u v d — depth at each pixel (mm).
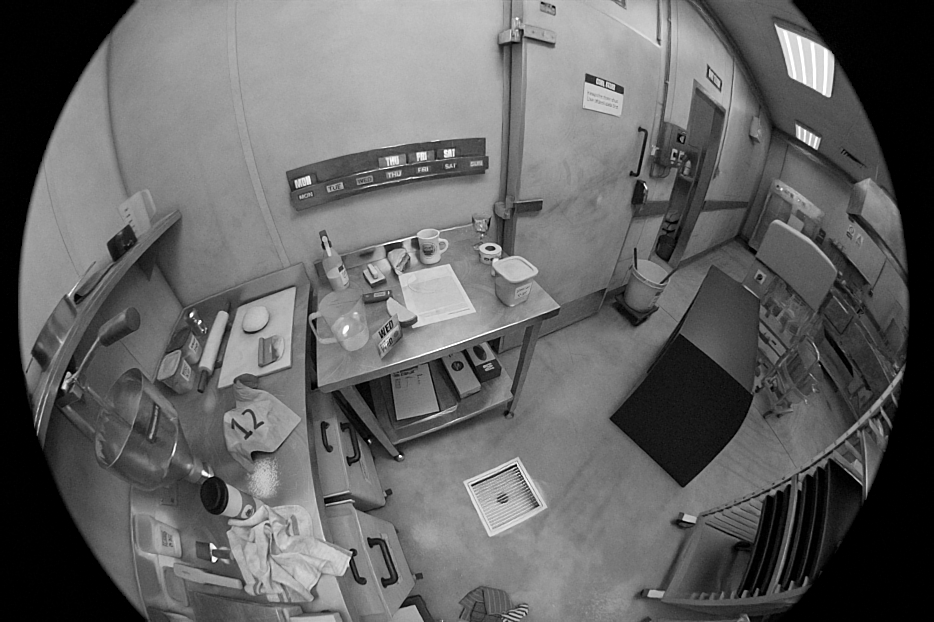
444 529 986
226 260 777
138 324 140
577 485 1116
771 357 1487
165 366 506
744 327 841
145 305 499
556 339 1903
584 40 657
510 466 1238
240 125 528
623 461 1174
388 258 1003
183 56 223
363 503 819
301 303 915
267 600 197
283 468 461
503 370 1391
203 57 282
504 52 707
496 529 982
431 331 779
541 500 1078
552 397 1544
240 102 478
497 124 916
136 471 127
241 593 181
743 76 991
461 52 672
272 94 523
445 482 1178
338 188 816
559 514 1009
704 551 593
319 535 359
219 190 618
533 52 667
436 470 1228
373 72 626
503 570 813
